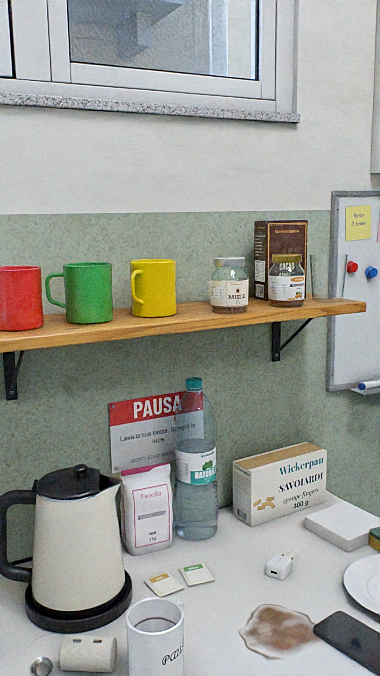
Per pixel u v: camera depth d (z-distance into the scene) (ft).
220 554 3.917
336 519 4.159
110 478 3.433
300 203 4.429
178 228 4.018
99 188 3.732
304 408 4.766
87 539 3.197
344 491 5.115
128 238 3.871
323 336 4.734
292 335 4.306
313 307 3.817
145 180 3.859
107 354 3.936
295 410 4.728
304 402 4.756
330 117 4.425
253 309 3.771
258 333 4.449
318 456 4.480
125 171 3.789
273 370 4.567
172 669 2.785
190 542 4.065
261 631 3.190
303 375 4.707
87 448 3.981
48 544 3.203
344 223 4.592
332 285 4.628
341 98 4.441
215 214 4.126
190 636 3.163
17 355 3.671
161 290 3.493
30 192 3.549
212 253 4.165
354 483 5.153
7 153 3.456
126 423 4.065
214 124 4.013
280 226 4.053
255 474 4.189
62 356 3.801
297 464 4.381
